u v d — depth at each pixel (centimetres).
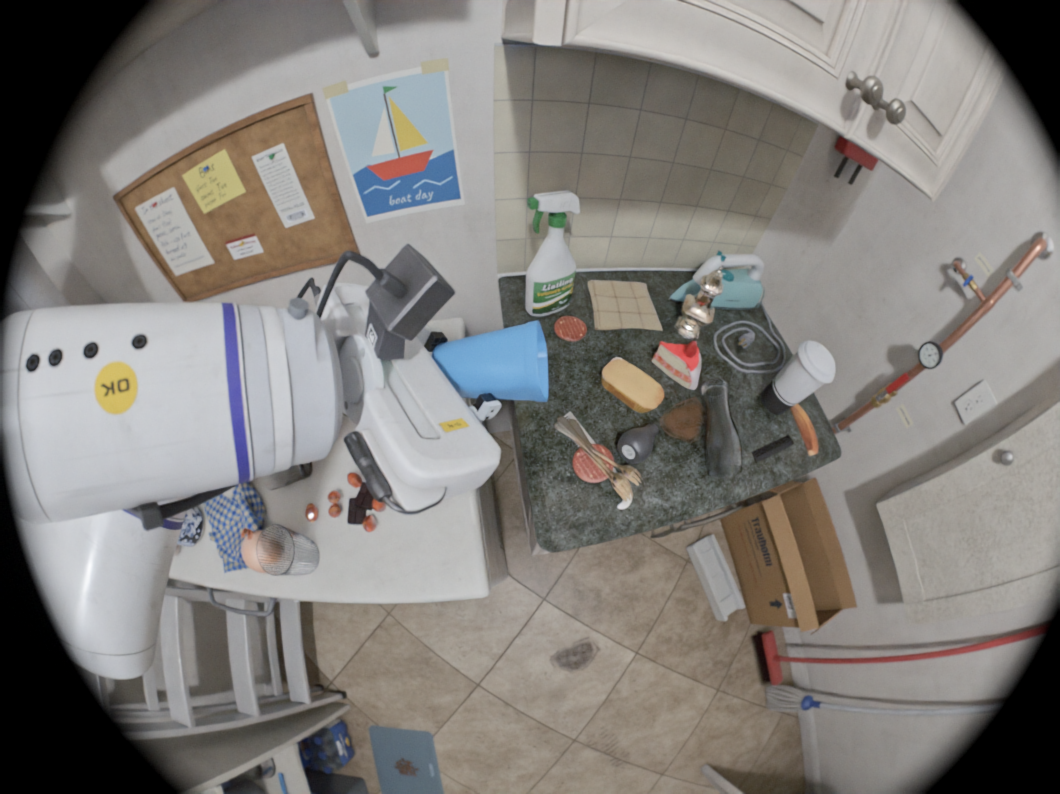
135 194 25.5
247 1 13.6
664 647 104.6
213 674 46.2
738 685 92.6
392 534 49.3
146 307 7.5
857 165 55.0
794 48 14.6
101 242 26.2
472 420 22.3
